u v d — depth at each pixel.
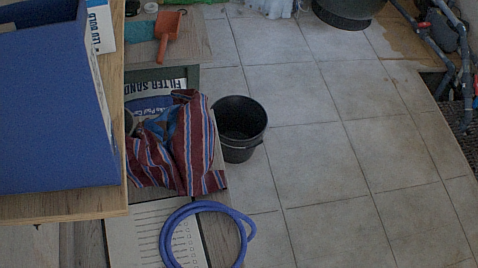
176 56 1.337
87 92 0.357
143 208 0.912
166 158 0.892
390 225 1.936
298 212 1.946
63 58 0.318
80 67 0.331
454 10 2.922
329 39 2.757
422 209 2.004
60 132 0.394
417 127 2.348
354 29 2.845
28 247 0.595
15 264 0.523
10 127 0.370
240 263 0.848
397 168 2.150
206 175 0.962
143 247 0.856
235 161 2.053
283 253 1.814
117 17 0.701
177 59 1.336
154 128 0.926
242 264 0.859
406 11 2.903
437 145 2.277
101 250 0.844
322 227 1.907
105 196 0.490
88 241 0.853
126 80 1.469
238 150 1.946
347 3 2.583
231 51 2.583
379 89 2.507
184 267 0.839
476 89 2.270
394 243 1.877
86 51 0.326
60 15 0.332
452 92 2.844
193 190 0.874
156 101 1.775
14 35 0.285
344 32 2.827
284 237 1.862
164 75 1.490
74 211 0.473
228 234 0.899
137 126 0.910
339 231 1.900
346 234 1.892
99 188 0.496
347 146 2.210
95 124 0.396
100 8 0.566
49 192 0.483
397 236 1.901
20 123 0.369
